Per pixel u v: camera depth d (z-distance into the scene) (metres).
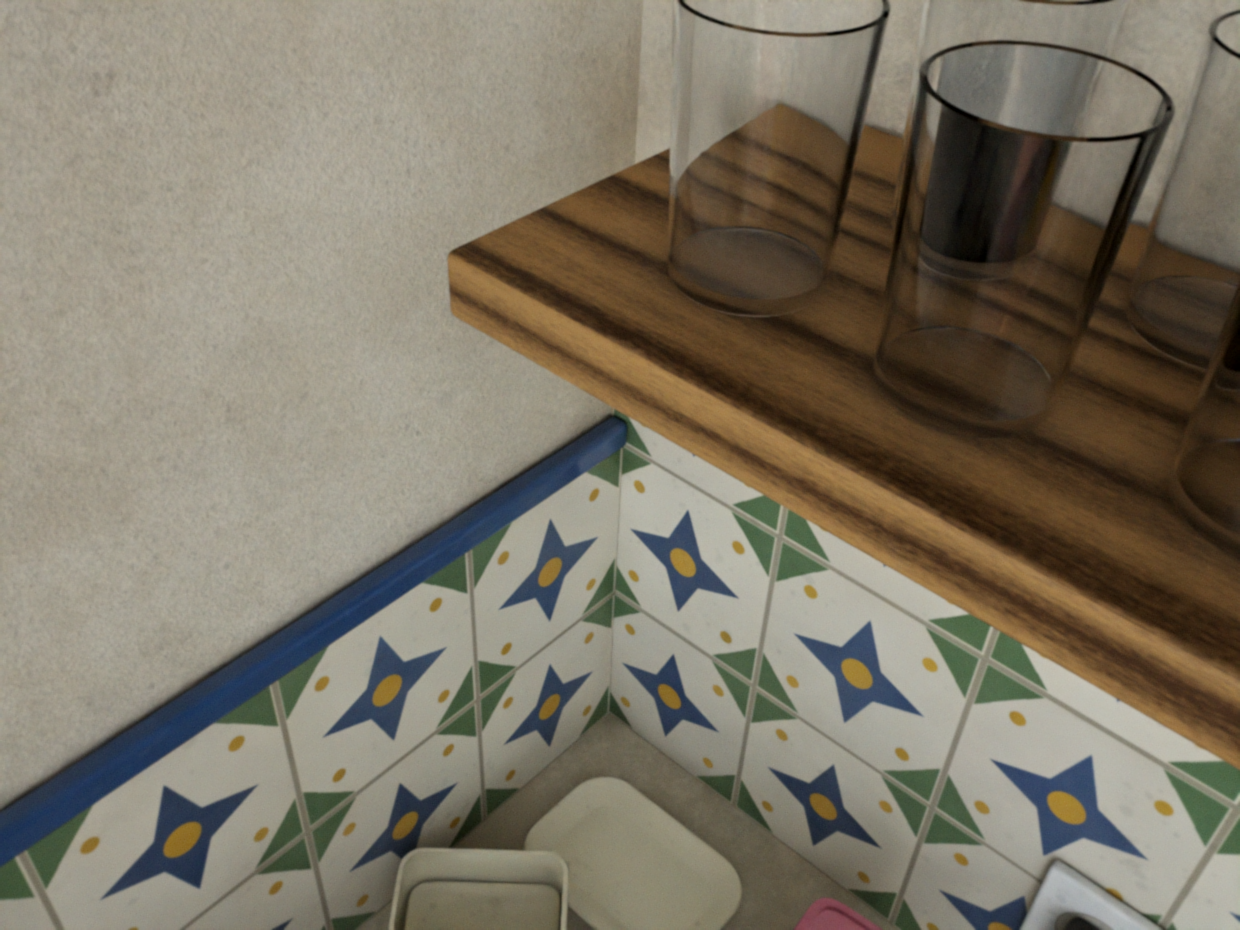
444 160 0.600
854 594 0.748
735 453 0.420
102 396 0.511
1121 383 0.430
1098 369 0.436
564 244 0.490
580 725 0.997
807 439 0.398
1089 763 0.681
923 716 0.758
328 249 0.569
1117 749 0.662
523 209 0.663
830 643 0.786
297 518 0.639
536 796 0.963
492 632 0.821
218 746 0.656
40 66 0.428
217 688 0.631
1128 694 0.352
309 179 0.542
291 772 0.719
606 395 0.455
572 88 0.648
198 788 0.659
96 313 0.491
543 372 0.748
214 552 0.604
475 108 0.600
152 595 0.585
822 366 0.431
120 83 0.454
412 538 0.724
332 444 0.633
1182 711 0.342
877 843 0.855
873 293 0.471
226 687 0.633
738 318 0.453
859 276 0.480
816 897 0.905
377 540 0.699
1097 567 0.356
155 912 0.681
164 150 0.480
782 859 0.928
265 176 0.523
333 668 0.703
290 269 0.557
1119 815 0.684
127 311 0.502
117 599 0.570
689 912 0.884
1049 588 0.354
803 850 0.924
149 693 0.615
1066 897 0.731
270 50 0.496
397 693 0.767
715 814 0.957
